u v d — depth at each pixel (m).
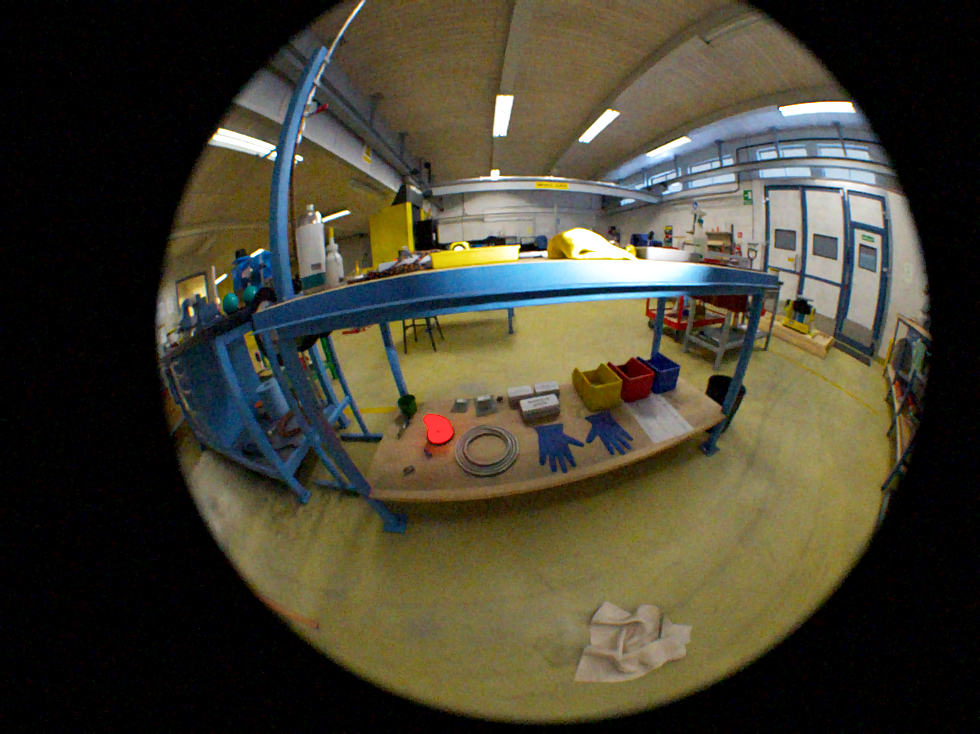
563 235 0.408
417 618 0.251
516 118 3.503
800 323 1.873
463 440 0.785
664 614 0.252
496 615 0.326
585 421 0.891
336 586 0.220
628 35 1.046
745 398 1.190
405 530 0.572
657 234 6.667
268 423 0.657
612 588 0.404
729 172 3.269
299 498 0.481
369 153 2.325
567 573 0.478
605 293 0.448
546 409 0.927
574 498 0.773
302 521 0.392
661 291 0.480
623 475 0.855
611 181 8.059
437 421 0.770
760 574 0.228
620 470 0.884
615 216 8.951
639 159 5.469
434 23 0.688
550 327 2.780
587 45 1.381
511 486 0.611
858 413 0.522
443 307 0.383
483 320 3.173
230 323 0.288
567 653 0.196
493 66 1.810
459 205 8.163
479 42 1.241
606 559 0.512
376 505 0.512
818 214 1.690
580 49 1.480
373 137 2.101
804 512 0.328
